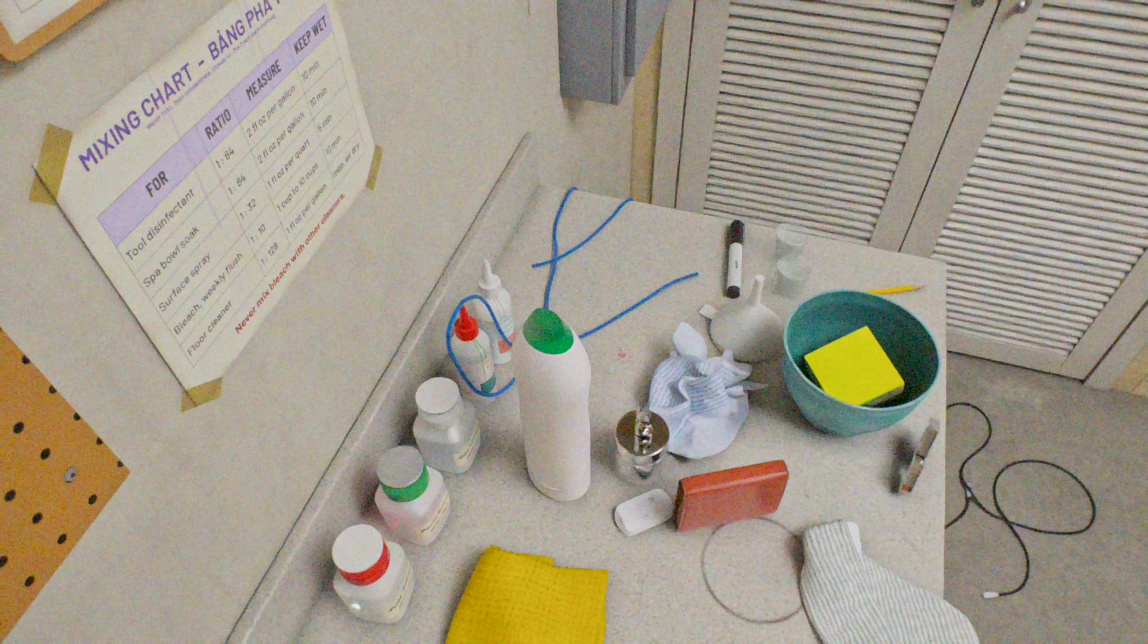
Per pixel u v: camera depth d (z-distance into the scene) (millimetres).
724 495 731
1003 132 1555
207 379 543
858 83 1583
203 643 610
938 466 828
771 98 1663
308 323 661
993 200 1682
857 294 860
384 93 699
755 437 859
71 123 397
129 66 425
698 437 846
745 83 1656
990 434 1873
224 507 600
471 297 797
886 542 773
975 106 1528
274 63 539
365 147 682
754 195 1873
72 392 435
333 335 706
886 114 1606
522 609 701
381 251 760
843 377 833
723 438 856
